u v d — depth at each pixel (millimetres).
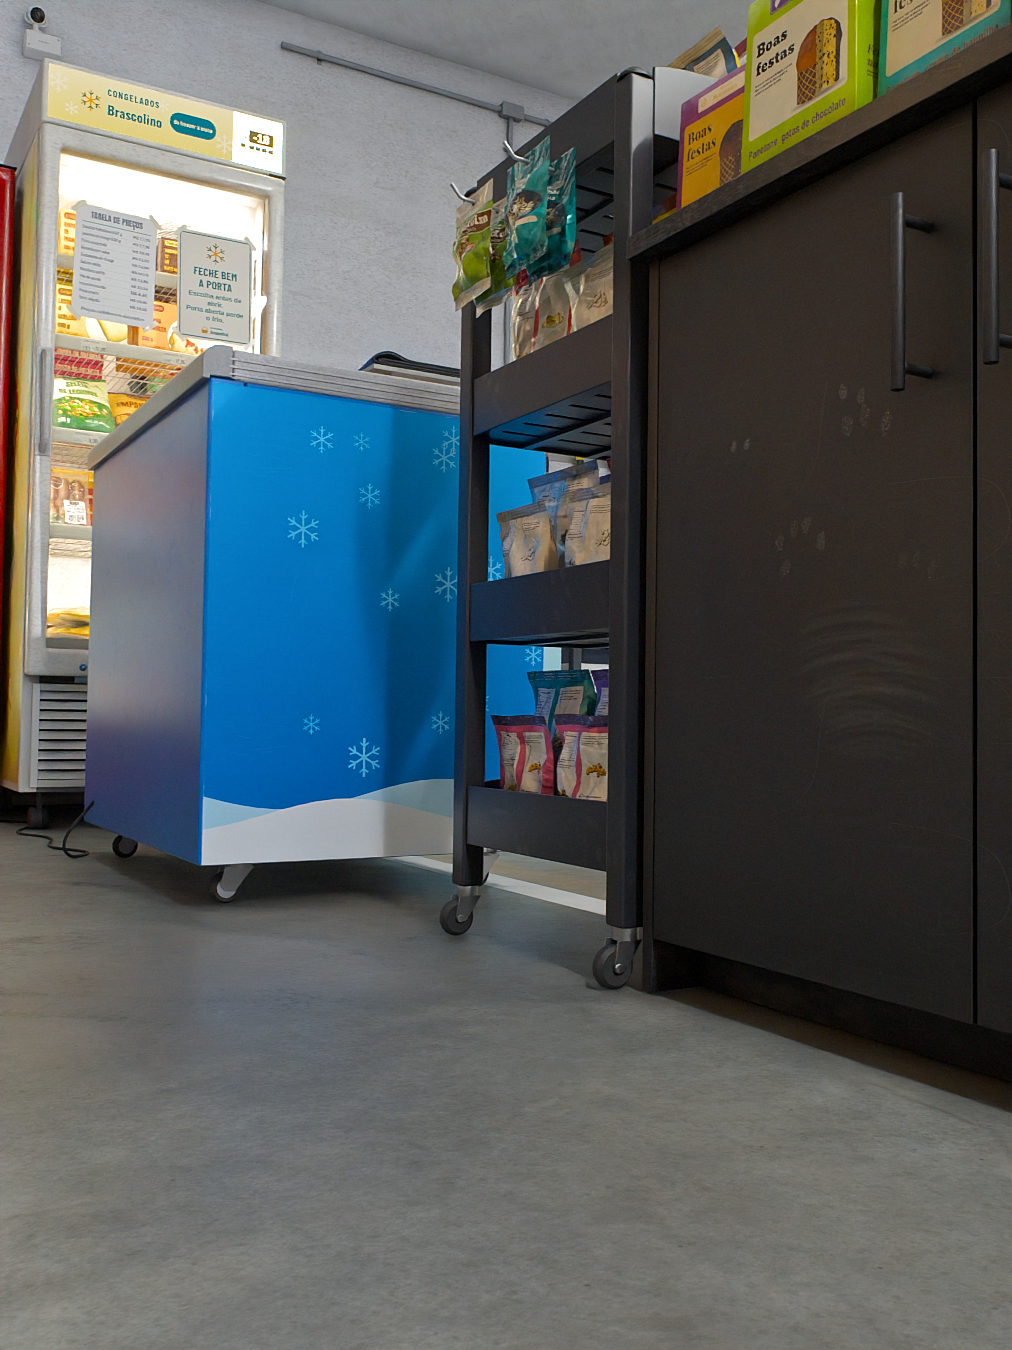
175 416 2101
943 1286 675
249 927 1782
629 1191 805
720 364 1306
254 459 1964
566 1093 1014
